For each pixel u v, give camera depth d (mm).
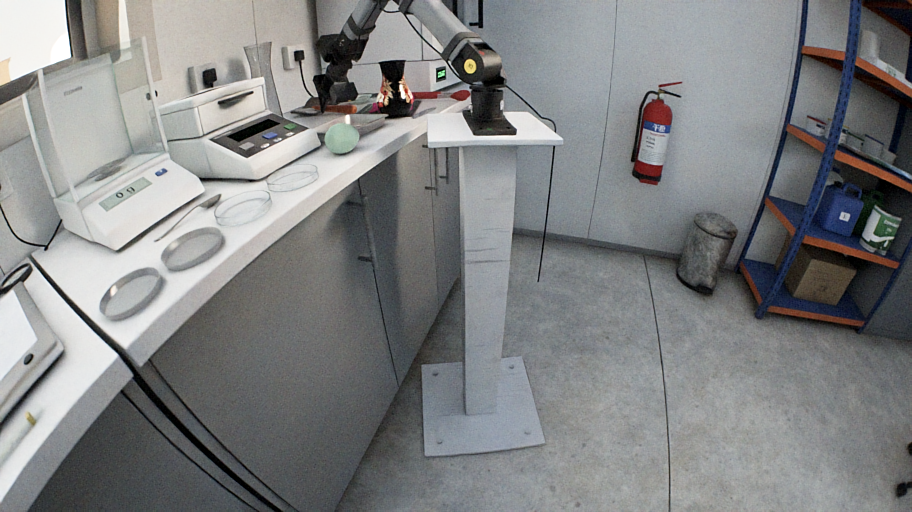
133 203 410
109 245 362
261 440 491
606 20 1346
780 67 1132
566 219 2000
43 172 360
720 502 782
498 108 624
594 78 1527
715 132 1454
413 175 942
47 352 192
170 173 486
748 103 1305
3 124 267
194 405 360
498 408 1169
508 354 1388
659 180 1566
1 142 274
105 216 370
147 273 330
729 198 1603
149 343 266
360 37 756
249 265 448
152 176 464
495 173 673
